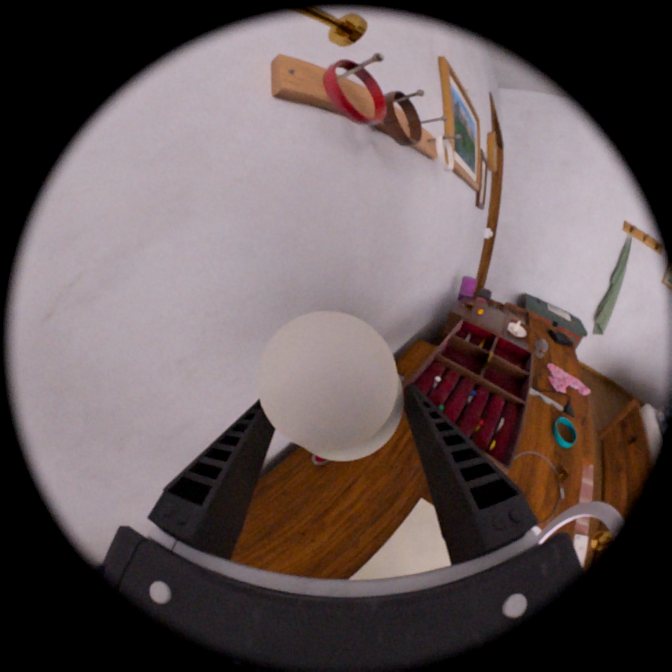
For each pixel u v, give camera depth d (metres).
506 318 0.439
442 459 0.058
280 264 0.168
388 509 0.200
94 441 0.073
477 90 0.263
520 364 0.264
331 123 0.122
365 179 0.187
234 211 0.116
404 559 0.141
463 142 0.309
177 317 0.118
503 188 1.238
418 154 0.227
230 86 0.051
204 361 0.148
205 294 0.129
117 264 0.070
